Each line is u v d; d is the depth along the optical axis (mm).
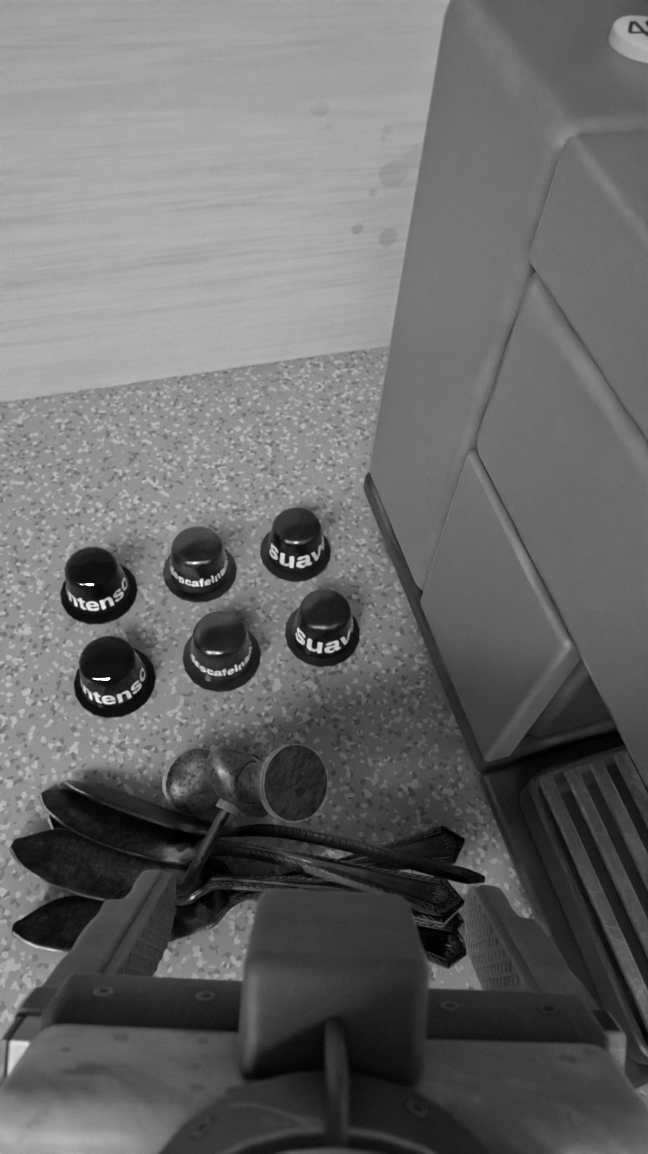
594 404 207
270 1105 116
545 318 221
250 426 459
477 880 304
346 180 424
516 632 282
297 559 398
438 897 285
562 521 235
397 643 393
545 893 324
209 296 458
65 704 359
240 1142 109
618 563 212
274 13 345
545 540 248
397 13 361
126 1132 123
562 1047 149
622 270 184
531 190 214
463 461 301
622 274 184
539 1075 139
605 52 219
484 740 336
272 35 353
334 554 418
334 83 379
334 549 419
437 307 288
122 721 358
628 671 218
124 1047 140
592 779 348
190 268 439
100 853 310
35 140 359
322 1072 123
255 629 389
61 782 341
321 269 467
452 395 292
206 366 501
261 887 295
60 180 377
